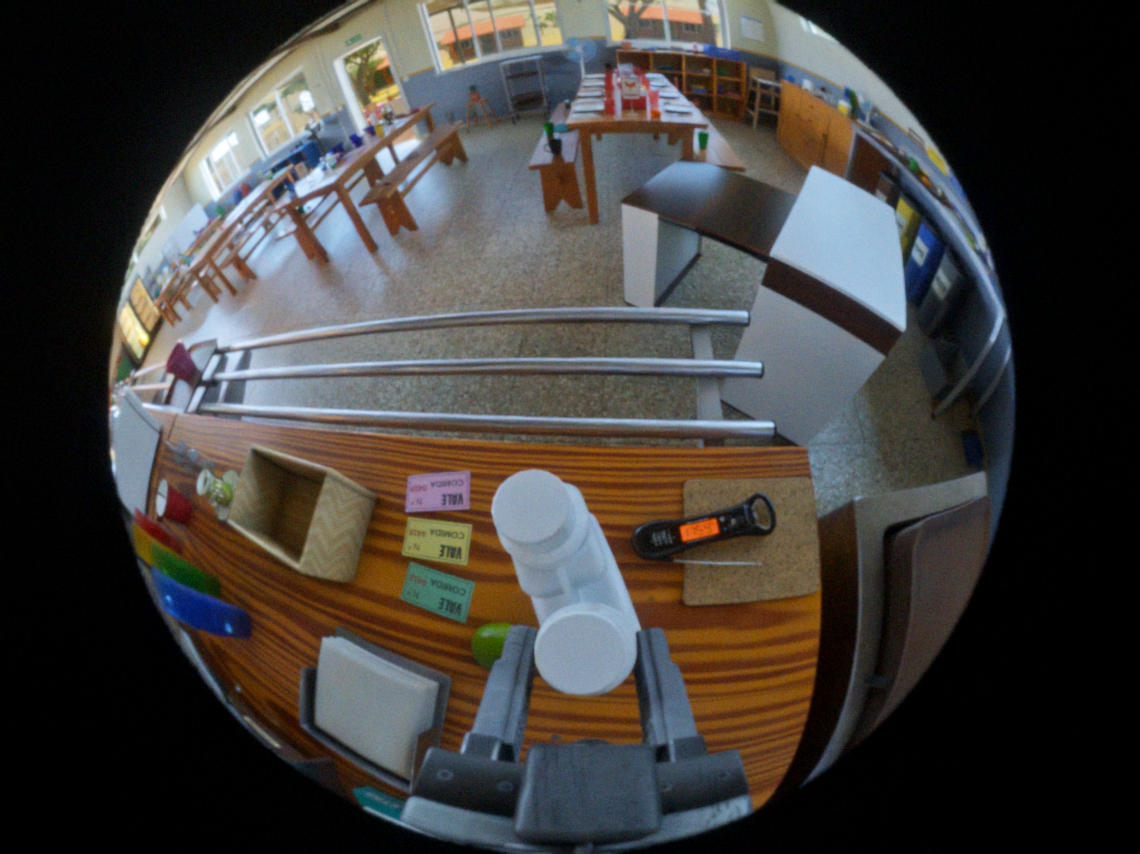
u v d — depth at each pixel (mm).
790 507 357
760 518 358
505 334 1778
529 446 451
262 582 383
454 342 1804
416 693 271
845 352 795
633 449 430
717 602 321
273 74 2228
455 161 3293
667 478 405
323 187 1831
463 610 355
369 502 424
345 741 225
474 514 414
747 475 390
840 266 717
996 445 746
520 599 357
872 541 326
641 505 394
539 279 1960
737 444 1323
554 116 2486
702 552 352
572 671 88
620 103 1585
